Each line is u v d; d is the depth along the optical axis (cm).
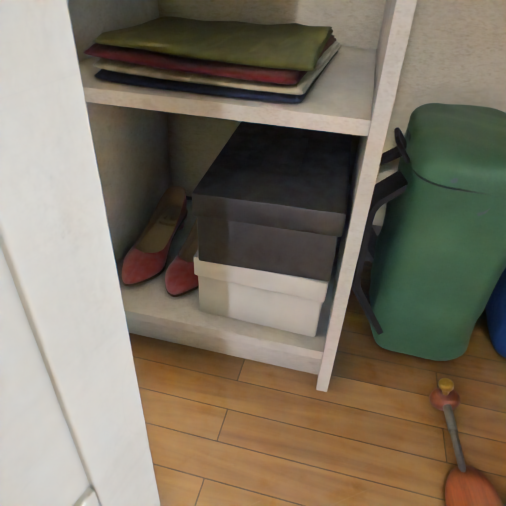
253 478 60.5
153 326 78.9
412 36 74.9
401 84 79.7
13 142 21.9
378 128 46.0
